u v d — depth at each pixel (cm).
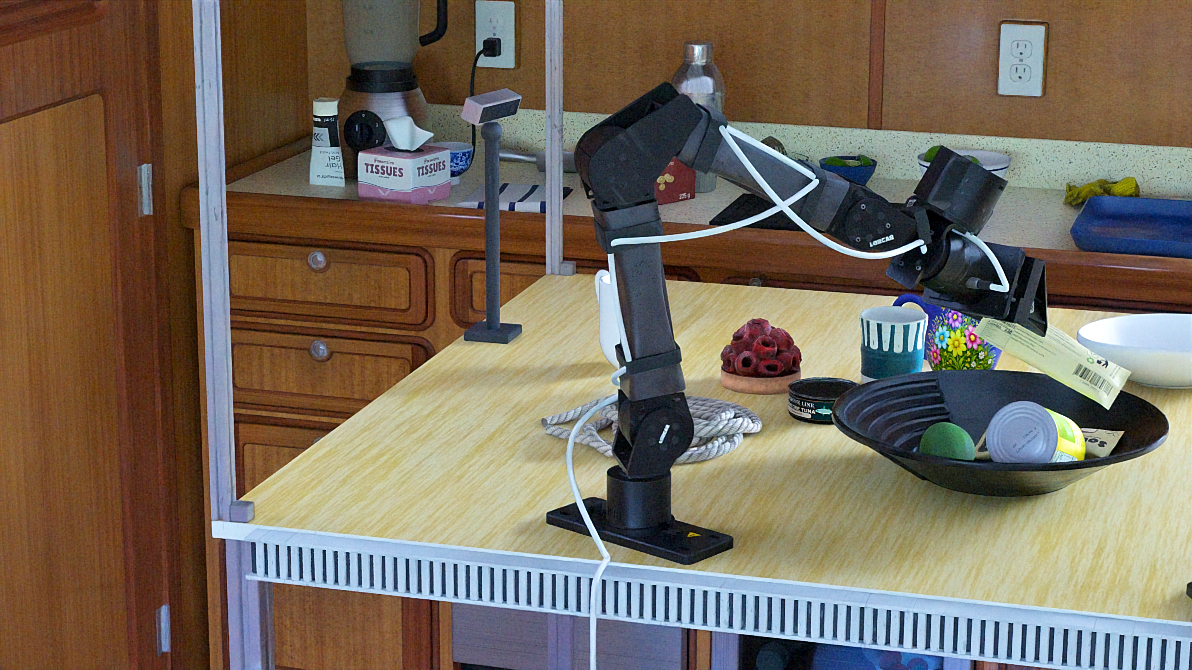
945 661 378.9
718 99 404.7
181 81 402.6
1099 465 255.2
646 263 242.1
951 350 302.6
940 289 251.5
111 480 393.2
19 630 369.8
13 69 353.4
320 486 266.8
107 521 393.1
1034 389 284.5
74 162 374.1
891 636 235.2
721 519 257.0
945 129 417.0
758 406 296.3
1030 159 413.1
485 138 318.8
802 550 248.1
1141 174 408.2
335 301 399.1
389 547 249.4
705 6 424.3
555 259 358.9
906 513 259.1
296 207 394.9
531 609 244.9
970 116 415.3
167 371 403.9
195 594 422.6
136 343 395.2
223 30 415.5
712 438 282.0
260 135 432.4
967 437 268.2
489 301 324.4
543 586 244.4
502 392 301.5
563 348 321.0
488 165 319.9
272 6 432.8
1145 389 303.9
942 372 286.8
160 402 402.9
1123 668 229.6
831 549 248.4
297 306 400.8
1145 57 404.4
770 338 301.3
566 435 282.5
